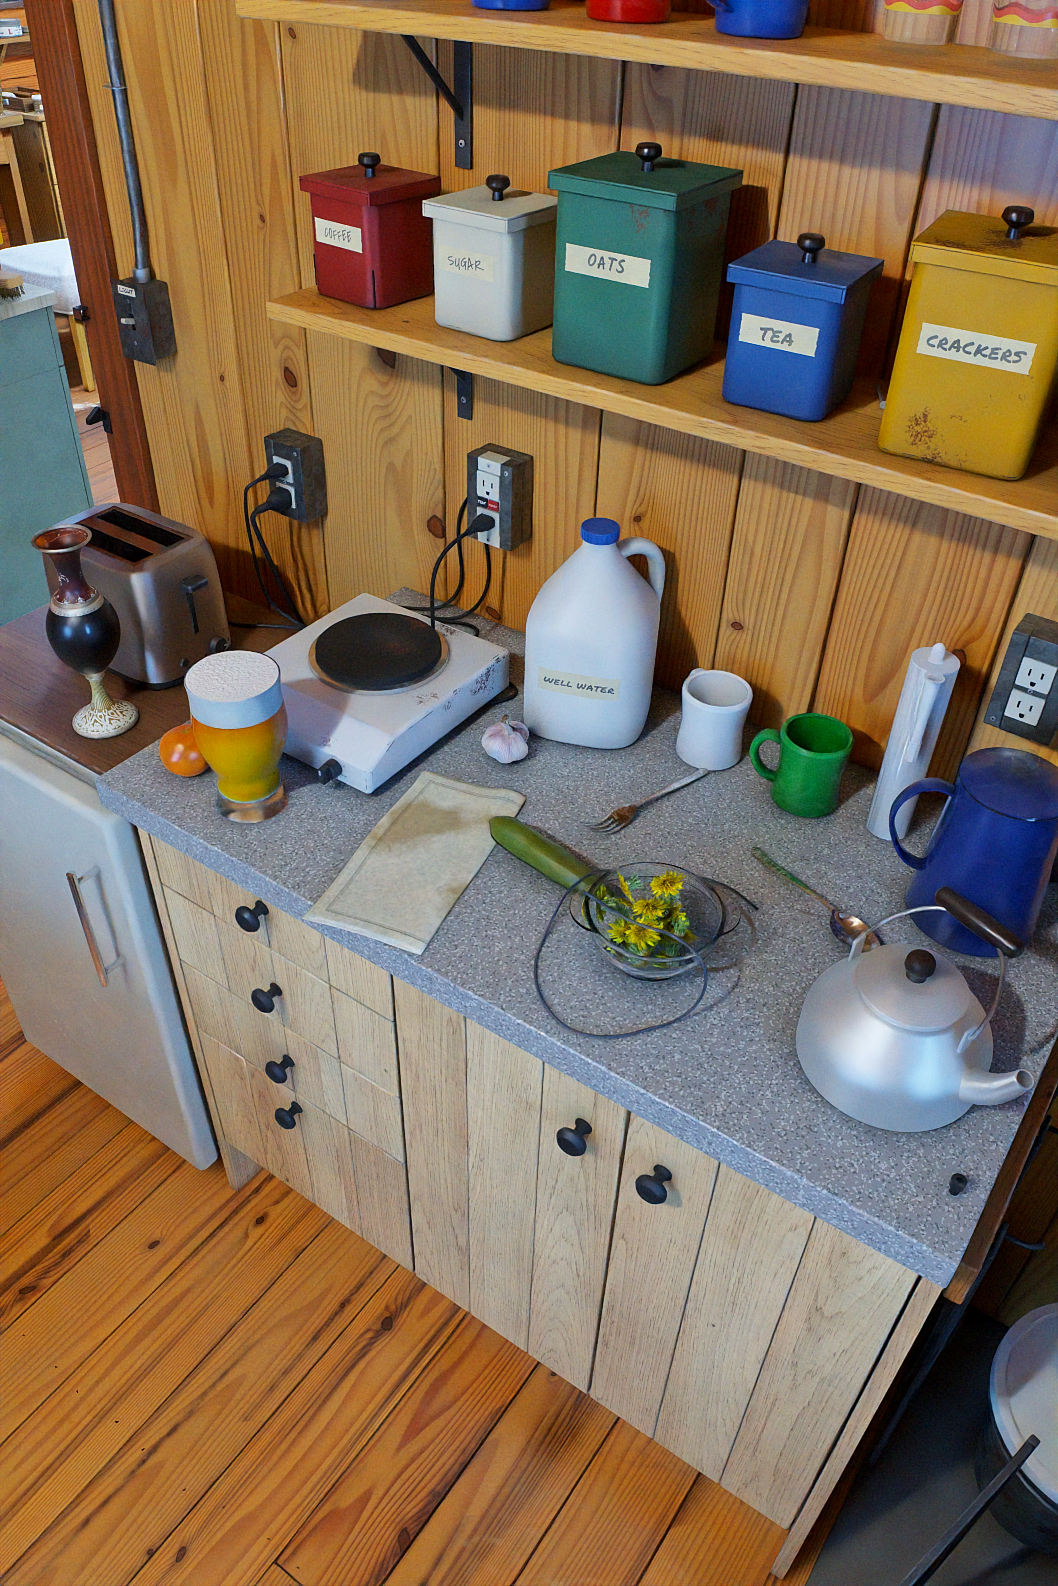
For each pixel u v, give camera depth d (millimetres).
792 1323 1151
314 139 1371
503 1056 1200
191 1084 1776
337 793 1319
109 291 1697
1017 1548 1526
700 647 1440
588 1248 1314
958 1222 926
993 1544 1530
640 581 1338
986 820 1071
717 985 1114
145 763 1351
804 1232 1059
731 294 1179
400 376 1488
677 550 1384
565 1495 1575
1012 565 1158
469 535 1439
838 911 1173
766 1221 1084
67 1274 1797
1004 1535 1539
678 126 1119
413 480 1571
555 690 1354
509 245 1115
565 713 1371
